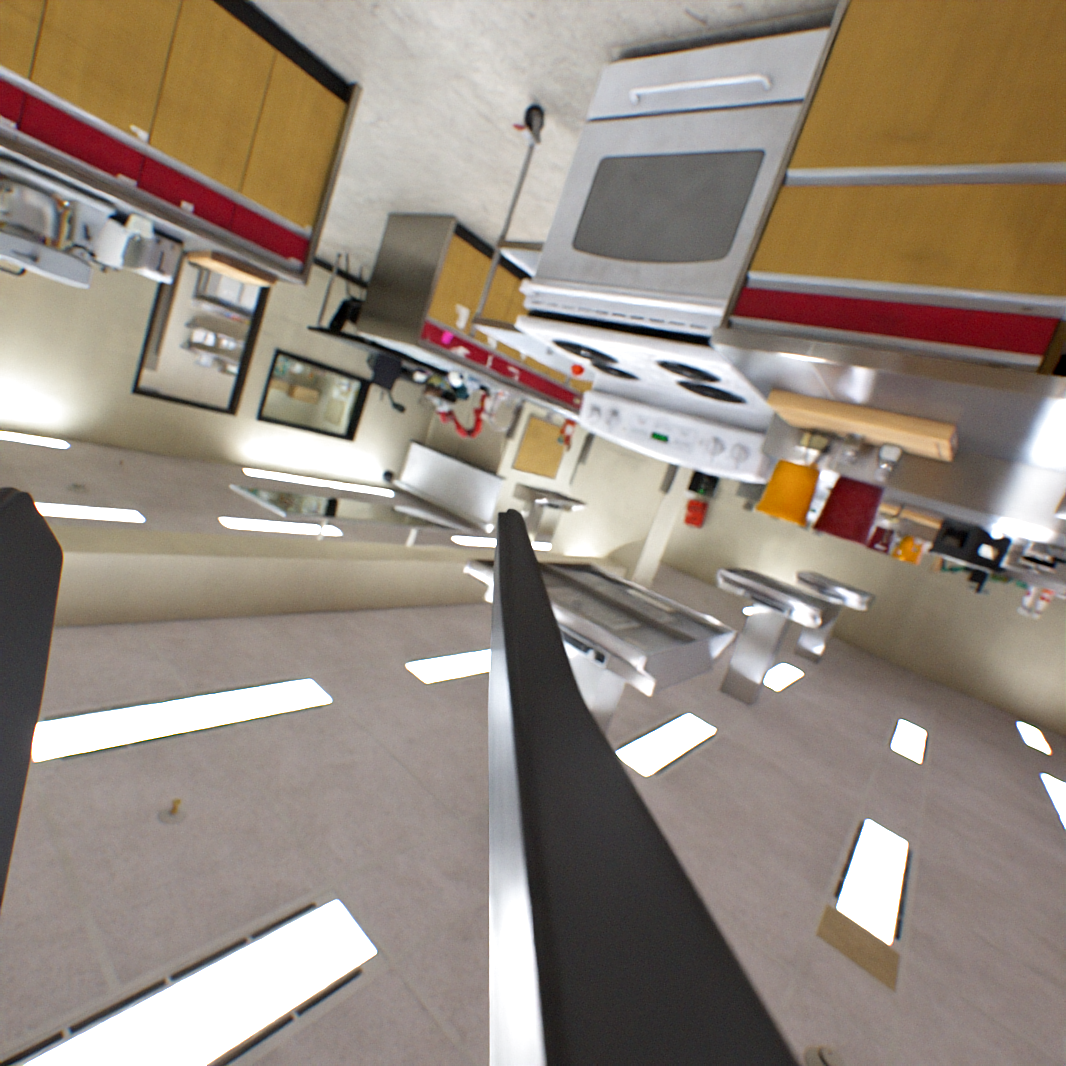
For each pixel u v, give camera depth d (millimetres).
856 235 1166
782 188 1263
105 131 1996
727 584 4581
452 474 8243
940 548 3562
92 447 5719
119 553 2686
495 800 67
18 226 2028
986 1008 2147
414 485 8696
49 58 1829
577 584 2384
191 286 9077
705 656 2185
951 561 8257
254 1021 1335
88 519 3902
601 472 7249
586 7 1674
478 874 1978
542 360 2772
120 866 1588
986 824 3824
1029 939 2679
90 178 1979
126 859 1613
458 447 8226
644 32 1695
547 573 2479
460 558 4701
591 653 1957
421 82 2360
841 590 6431
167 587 2895
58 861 1545
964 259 1054
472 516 7911
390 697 2925
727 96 1551
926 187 1101
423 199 3723
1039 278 988
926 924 2533
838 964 2119
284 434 7392
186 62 2084
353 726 2580
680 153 1614
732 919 2168
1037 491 1427
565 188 1845
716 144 1552
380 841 1979
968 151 1067
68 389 5584
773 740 4043
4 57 1758
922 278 1090
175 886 1583
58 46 1835
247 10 2209
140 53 1984
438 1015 1476
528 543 69
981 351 1025
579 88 2056
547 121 2336
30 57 1798
